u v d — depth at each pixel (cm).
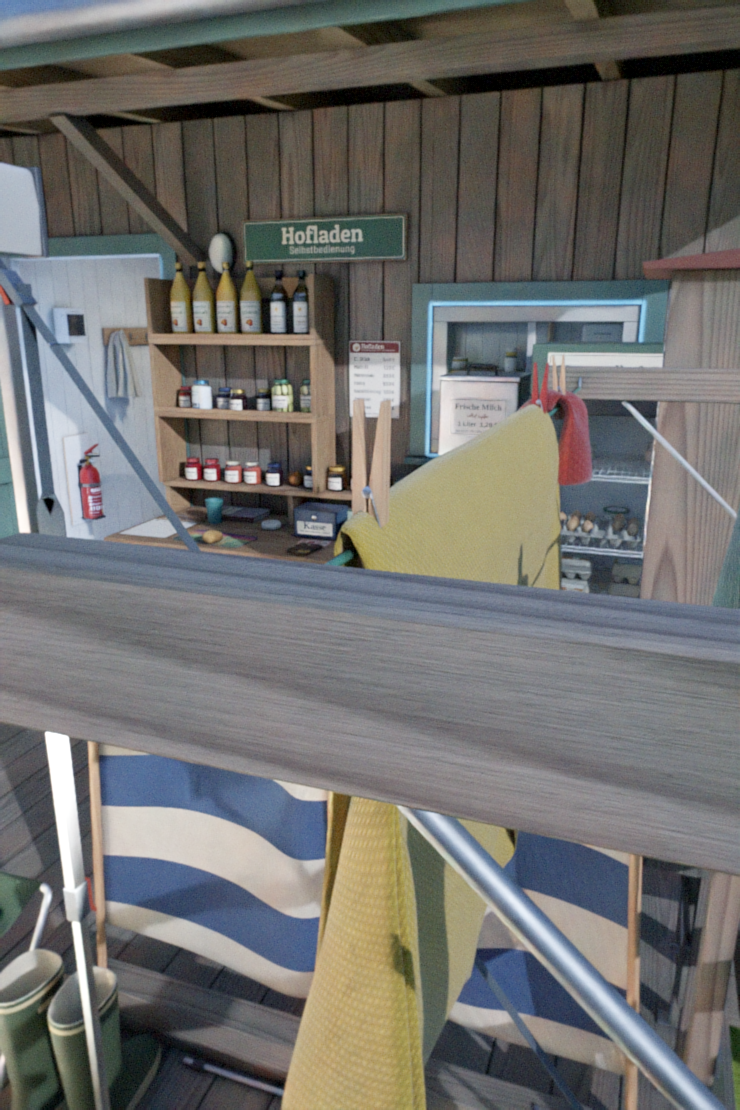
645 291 278.7
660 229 275.2
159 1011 191.8
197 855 190.0
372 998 28.5
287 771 17.2
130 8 187.0
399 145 295.1
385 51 210.2
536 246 288.3
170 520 109.9
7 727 348.3
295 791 168.2
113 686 18.2
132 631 17.6
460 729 15.5
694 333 137.9
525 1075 186.9
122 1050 183.1
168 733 18.1
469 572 40.2
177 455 353.3
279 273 310.8
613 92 267.3
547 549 74.5
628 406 110.5
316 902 171.6
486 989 166.2
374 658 15.7
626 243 278.1
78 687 18.6
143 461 504.1
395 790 16.4
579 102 271.5
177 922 193.0
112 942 227.0
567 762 14.9
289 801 170.0
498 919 165.7
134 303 480.3
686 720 13.9
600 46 193.4
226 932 186.7
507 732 15.1
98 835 188.3
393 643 15.5
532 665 14.6
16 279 105.5
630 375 108.5
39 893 246.5
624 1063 158.2
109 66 269.1
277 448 345.6
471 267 298.0
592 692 14.4
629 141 269.5
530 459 59.8
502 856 67.2
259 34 188.4
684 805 14.3
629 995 150.5
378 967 28.1
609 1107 179.3
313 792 166.3
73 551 19.1
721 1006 128.4
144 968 202.9
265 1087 181.9
